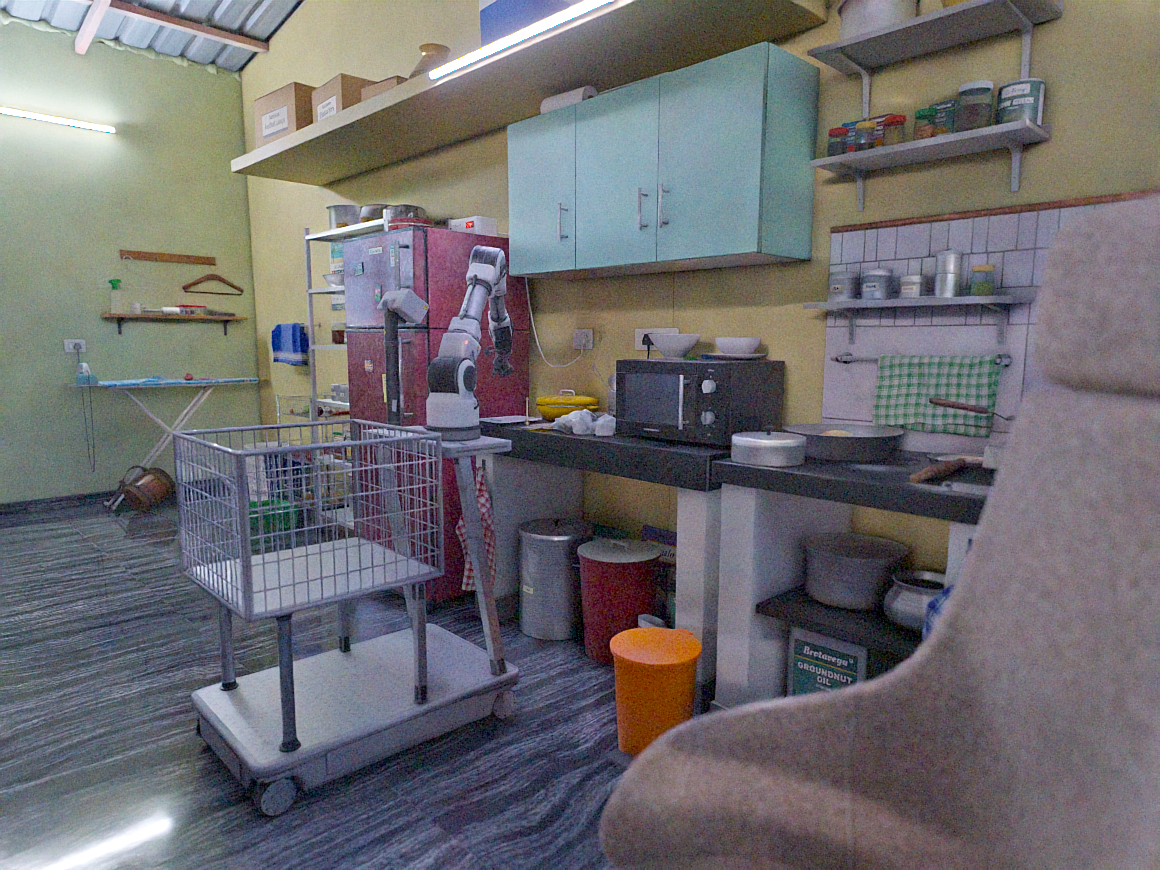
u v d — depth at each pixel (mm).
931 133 2042
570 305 3324
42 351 4960
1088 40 1899
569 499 3309
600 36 2479
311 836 1750
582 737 2186
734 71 2264
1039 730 766
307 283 4302
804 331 2524
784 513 2154
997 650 838
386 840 1736
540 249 2958
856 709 993
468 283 2314
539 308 3474
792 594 2179
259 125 4469
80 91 4967
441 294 3066
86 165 5028
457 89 3006
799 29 2421
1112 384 749
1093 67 1896
